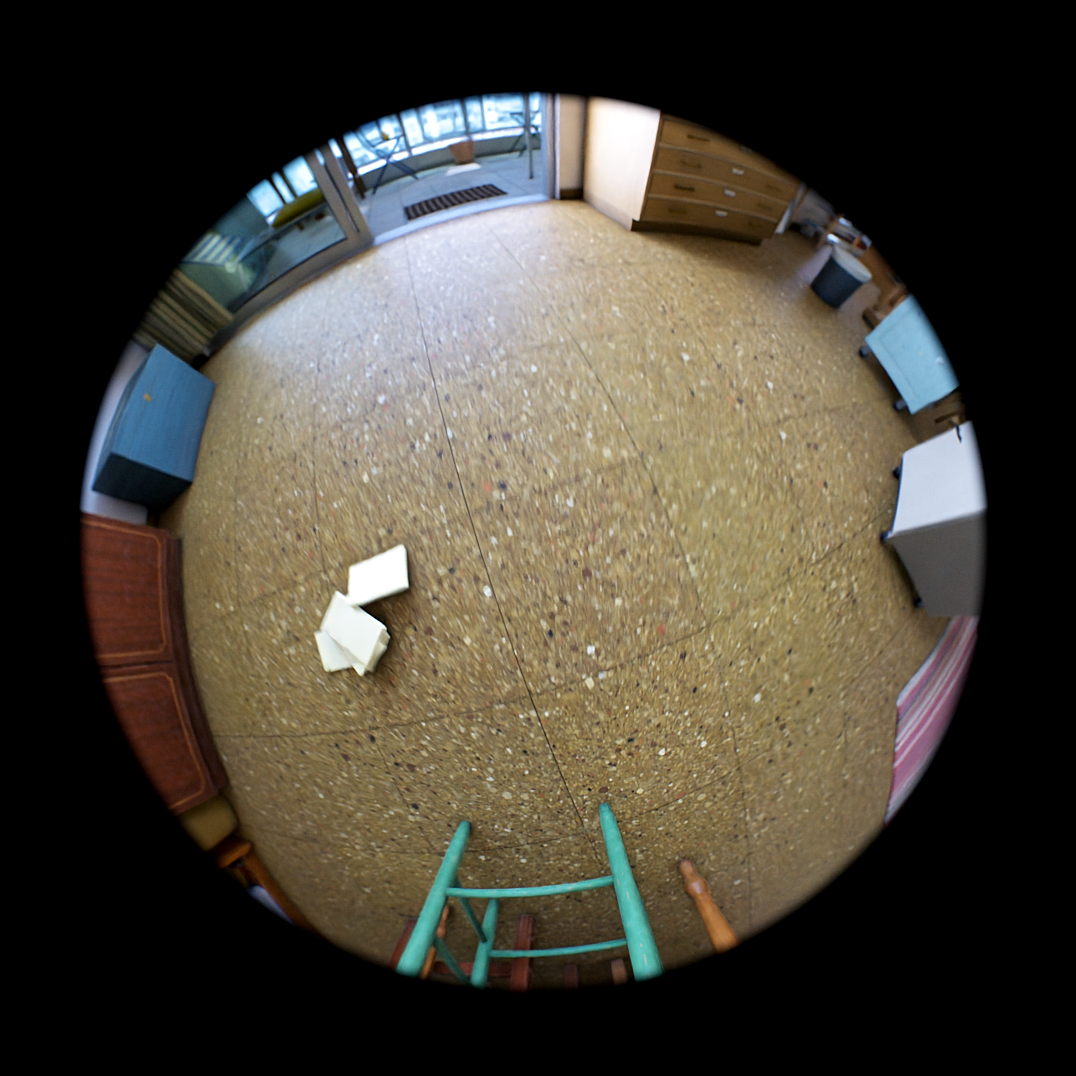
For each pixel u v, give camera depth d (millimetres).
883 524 518
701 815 433
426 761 494
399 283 758
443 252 786
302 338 747
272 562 590
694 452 581
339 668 529
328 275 843
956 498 244
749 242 780
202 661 551
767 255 765
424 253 797
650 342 642
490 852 443
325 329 741
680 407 602
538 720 504
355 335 714
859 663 460
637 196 603
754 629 507
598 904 389
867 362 629
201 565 608
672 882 390
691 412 599
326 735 508
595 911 383
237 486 645
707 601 525
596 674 515
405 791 480
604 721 497
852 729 424
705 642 511
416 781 485
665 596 533
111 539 316
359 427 638
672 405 604
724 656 503
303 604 566
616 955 320
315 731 510
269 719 516
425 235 840
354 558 578
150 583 446
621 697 503
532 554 560
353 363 686
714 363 625
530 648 530
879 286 672
